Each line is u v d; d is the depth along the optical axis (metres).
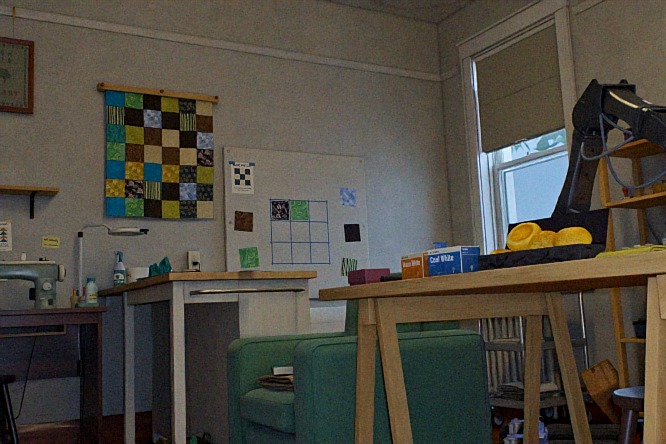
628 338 3.537
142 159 4.159
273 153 4.594
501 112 4.851
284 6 4.834
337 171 4.816
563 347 1.999
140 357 4.023
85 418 3.646
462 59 5.183
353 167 4.885
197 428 3.279
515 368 4.423
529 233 1.440
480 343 2.314
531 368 2.101
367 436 1.818
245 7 4.684
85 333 3.535
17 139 3.868
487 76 4.987
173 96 4.294
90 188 4.022
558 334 2.007
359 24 5.126
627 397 1.625
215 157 4.425
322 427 1.989
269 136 4.633
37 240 3.844
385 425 2.086
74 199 3.970
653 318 1.073
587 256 1.290
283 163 4.620
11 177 3.825
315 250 4.644
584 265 1.124
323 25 4.970
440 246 1.982
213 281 2.827
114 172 4.062
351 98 4.998
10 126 3.860
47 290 3.499
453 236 5.253
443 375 2.214
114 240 4.046
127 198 4.086
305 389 2.012
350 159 4.882
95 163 4.056
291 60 4.800
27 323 3.276
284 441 2.166
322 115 4.859
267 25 4.747
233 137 4.505
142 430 3.952
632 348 3.878
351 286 1.758
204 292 2.701
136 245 4.103
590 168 1.603
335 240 4.730
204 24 4.519
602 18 4.113
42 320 3.309
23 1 3.989
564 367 1.984
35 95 3.948
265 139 4.616
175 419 2.675
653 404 1.069
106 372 3.921
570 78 4.277
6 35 3.918
